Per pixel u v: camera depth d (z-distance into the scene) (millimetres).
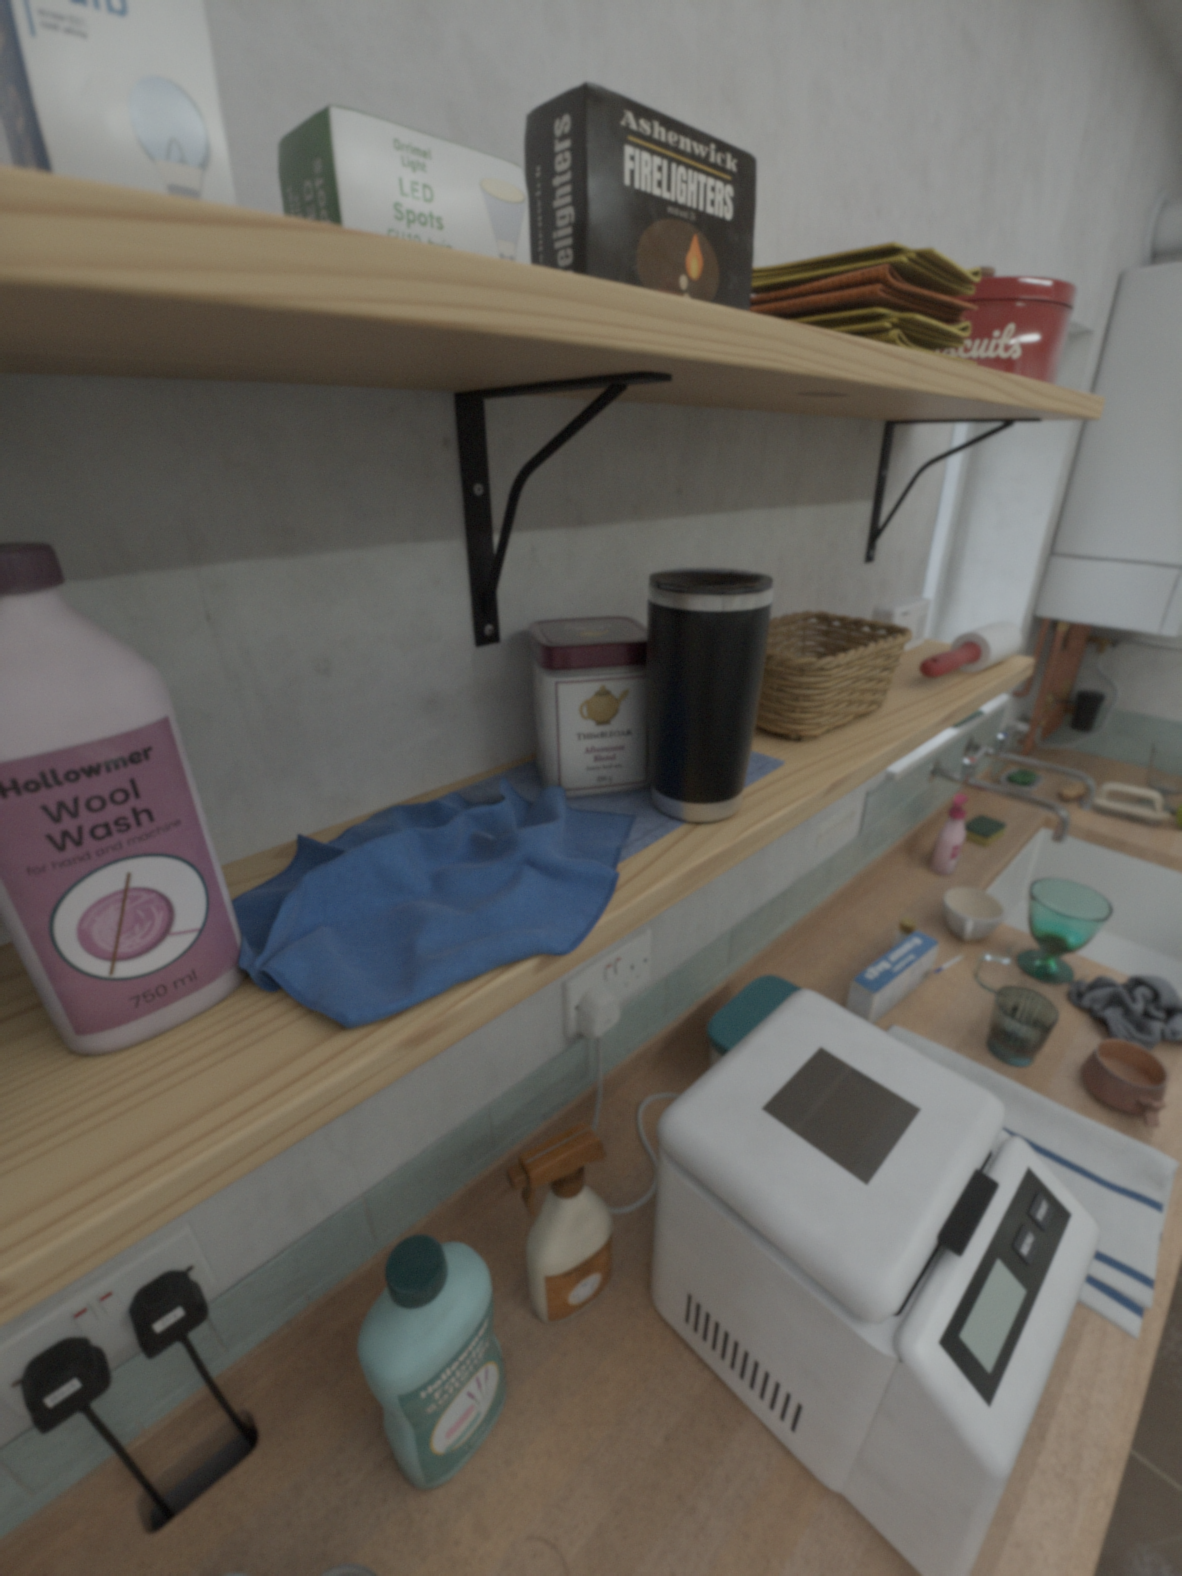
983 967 1188
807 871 1186
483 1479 588
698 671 455
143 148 221
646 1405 637
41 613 253
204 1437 611
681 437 644
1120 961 1573
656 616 459
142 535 378
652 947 905
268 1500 572
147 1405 563
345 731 503
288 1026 336
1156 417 1379
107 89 210
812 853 1176
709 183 392
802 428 771
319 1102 305
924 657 933
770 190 621
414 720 541
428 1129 709
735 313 328
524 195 322
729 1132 571
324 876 403
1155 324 1333
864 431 864
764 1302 548
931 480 1041
